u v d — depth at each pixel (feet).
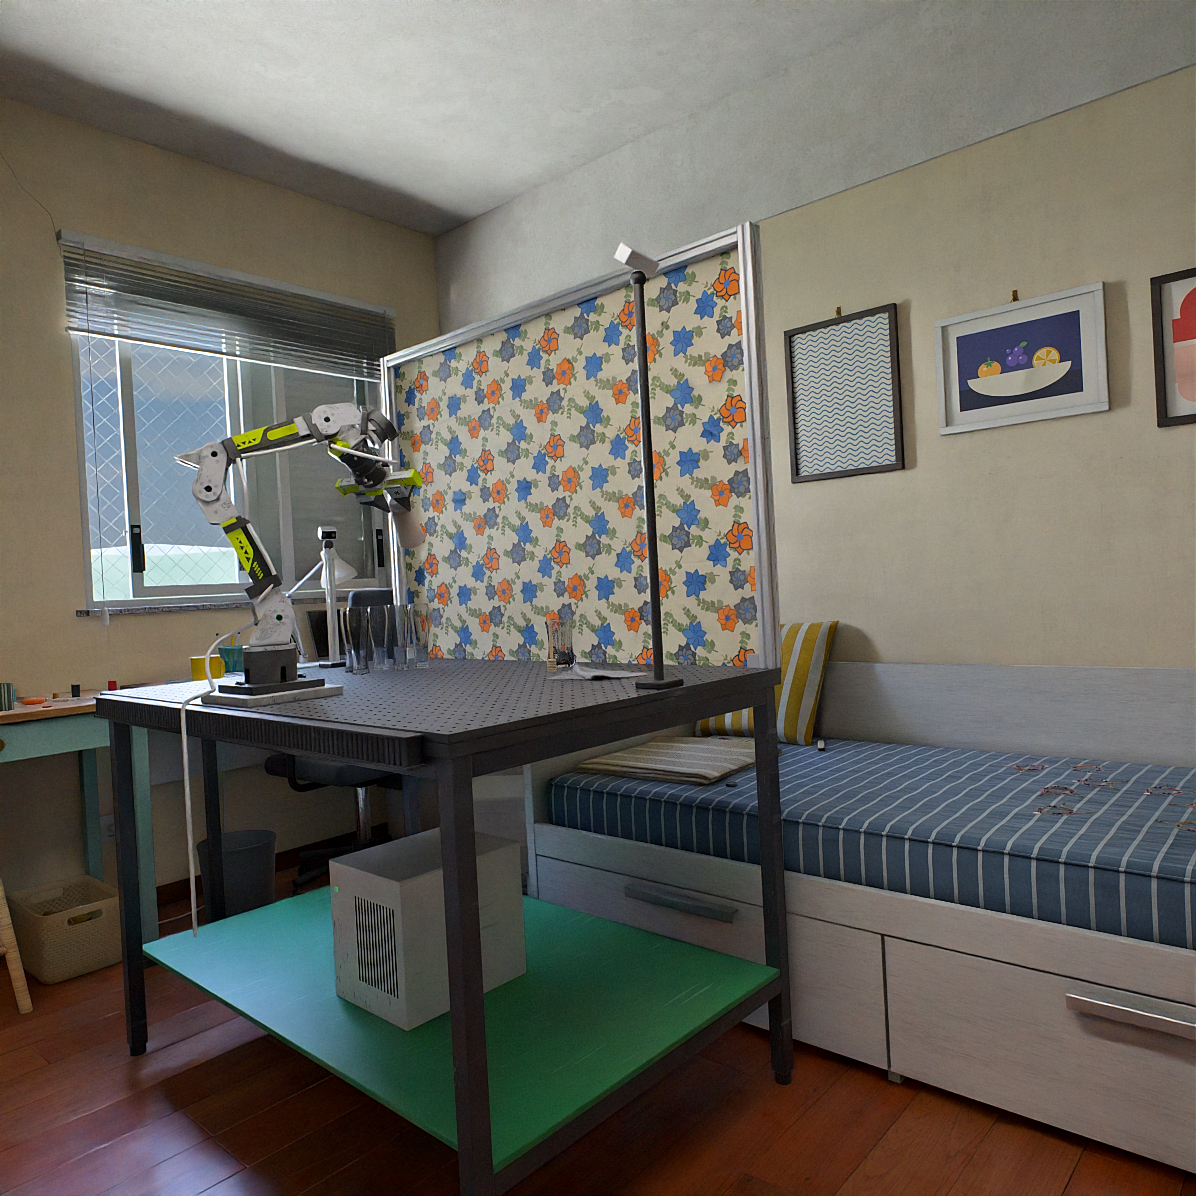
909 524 8.374
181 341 9.864
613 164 10.530
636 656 6.480
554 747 4.188
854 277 8.634
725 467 5.887
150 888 8.058
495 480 7.447
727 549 5.903
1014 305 7.614
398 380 8.314
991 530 7.884
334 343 11.346
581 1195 4.706
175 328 9.823
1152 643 7.099
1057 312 7.423
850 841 5.749
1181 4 6.765
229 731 4.846
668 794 6.825
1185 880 4.533
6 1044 6.702
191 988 7.516
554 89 9.150
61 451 9.043
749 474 5.763
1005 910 5.122
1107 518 7.274
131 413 9.636
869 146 8.441
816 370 8.900
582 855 7.227
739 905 6.237
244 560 5.263
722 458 5.900
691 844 6.595
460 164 10.646
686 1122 5.292
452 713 4.314
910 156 8.186
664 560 6.267
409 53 8.411
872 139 8.419
